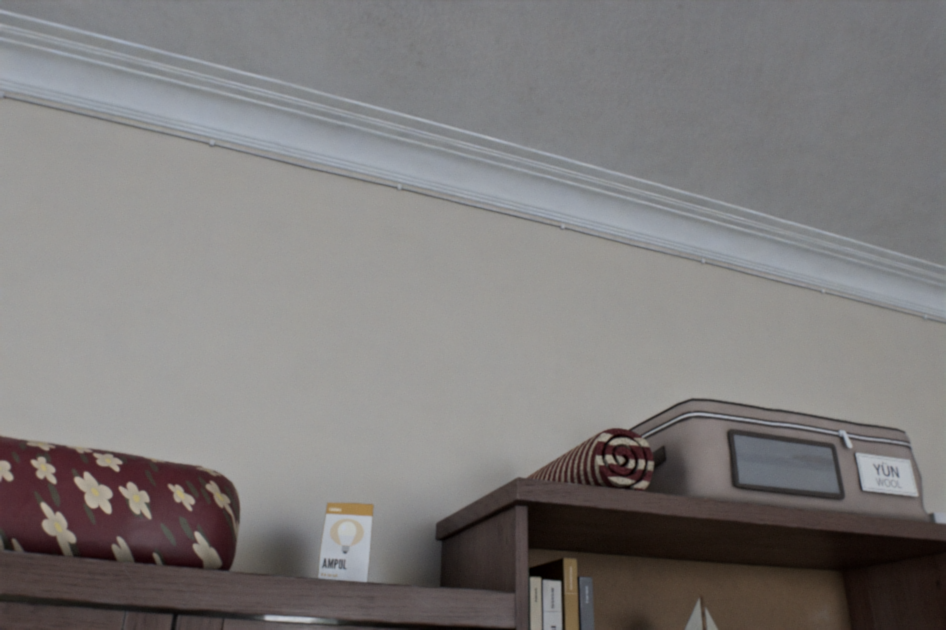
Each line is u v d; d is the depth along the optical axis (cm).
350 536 95.1
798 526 108.5
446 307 145.1
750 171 160.9
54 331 116.2
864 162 156.9
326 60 134.8
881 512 120.8
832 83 136.5
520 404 141.8
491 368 142.9
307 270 137.5
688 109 144.2
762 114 144.7
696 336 165.9
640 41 129.1
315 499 120.1
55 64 132.1
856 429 127.8
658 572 134.3
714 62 133.0
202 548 80.2
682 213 172.2
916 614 131.6
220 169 139.8
